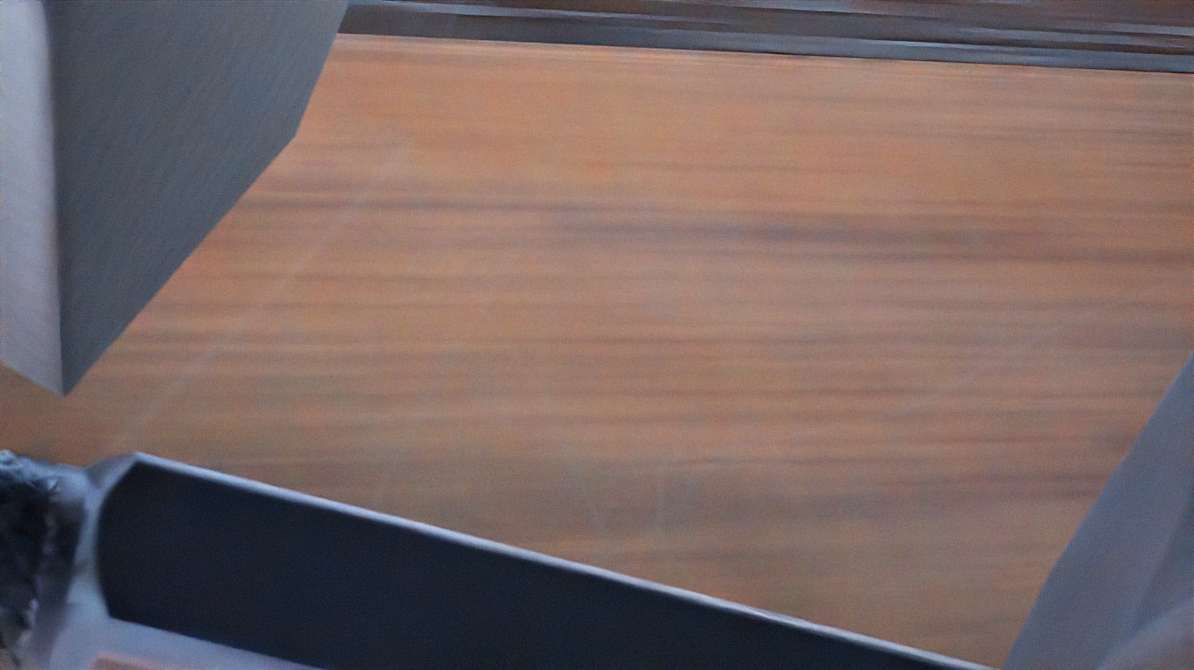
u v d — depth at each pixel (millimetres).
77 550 71
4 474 72
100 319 65
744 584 91
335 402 90
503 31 115
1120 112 114
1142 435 68
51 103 54
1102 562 60
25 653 70
